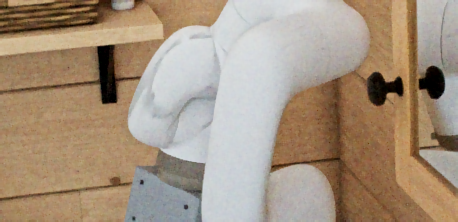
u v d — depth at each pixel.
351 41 1.361
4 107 1.912
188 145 1.535
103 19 1.801
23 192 1.953
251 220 1.364
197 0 1.935
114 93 1.937
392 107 1.750
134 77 1.947
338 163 2.056
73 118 1.940
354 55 1.369
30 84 1.912
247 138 1.321
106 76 1.928
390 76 1.743
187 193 1.539
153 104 1.486
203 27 1.475
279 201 1.413
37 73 1.910
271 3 1.391
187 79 1.453
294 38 1.309
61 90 1.925
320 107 2.024
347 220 2.045
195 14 1.940
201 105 1.528
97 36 1.740
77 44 1.737
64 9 1.754
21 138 1.930
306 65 1.313
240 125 1.319
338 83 2.006
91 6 1.762
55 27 1.764
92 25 1.768
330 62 1.341
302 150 2.036
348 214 2.035
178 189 1.549
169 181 1.554
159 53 1.480
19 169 1.942
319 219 1.457
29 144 1.935
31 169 1.946
